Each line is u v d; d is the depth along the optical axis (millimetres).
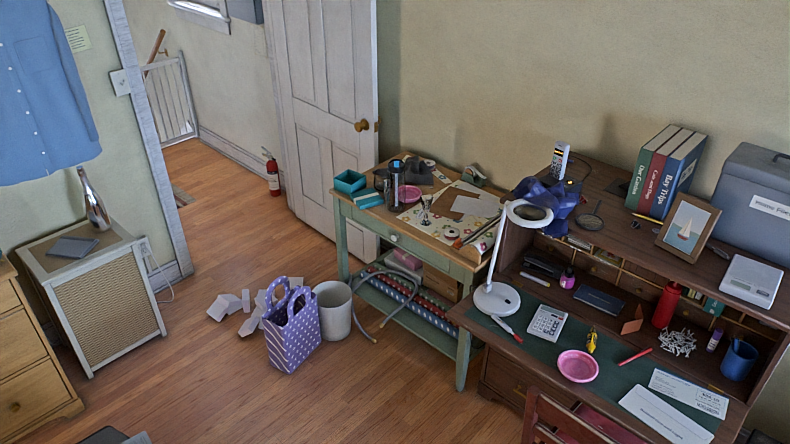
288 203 3809
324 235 3565
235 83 3906
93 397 2527
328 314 2688
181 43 4219
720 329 1744
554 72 2160
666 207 1786
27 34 2063
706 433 1536
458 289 2692
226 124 4266
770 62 1645
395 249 2939
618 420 1580
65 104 2266
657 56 1866
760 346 1757
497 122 2457
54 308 2339
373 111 2678
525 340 1833
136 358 2720
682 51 1805
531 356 1777
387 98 2885
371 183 2623
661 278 1908
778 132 1709
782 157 1565
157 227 2976
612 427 1847
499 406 2494
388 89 2851
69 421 2421
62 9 2233
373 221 2467
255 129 3985
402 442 2345
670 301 1799
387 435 2372
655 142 1784
